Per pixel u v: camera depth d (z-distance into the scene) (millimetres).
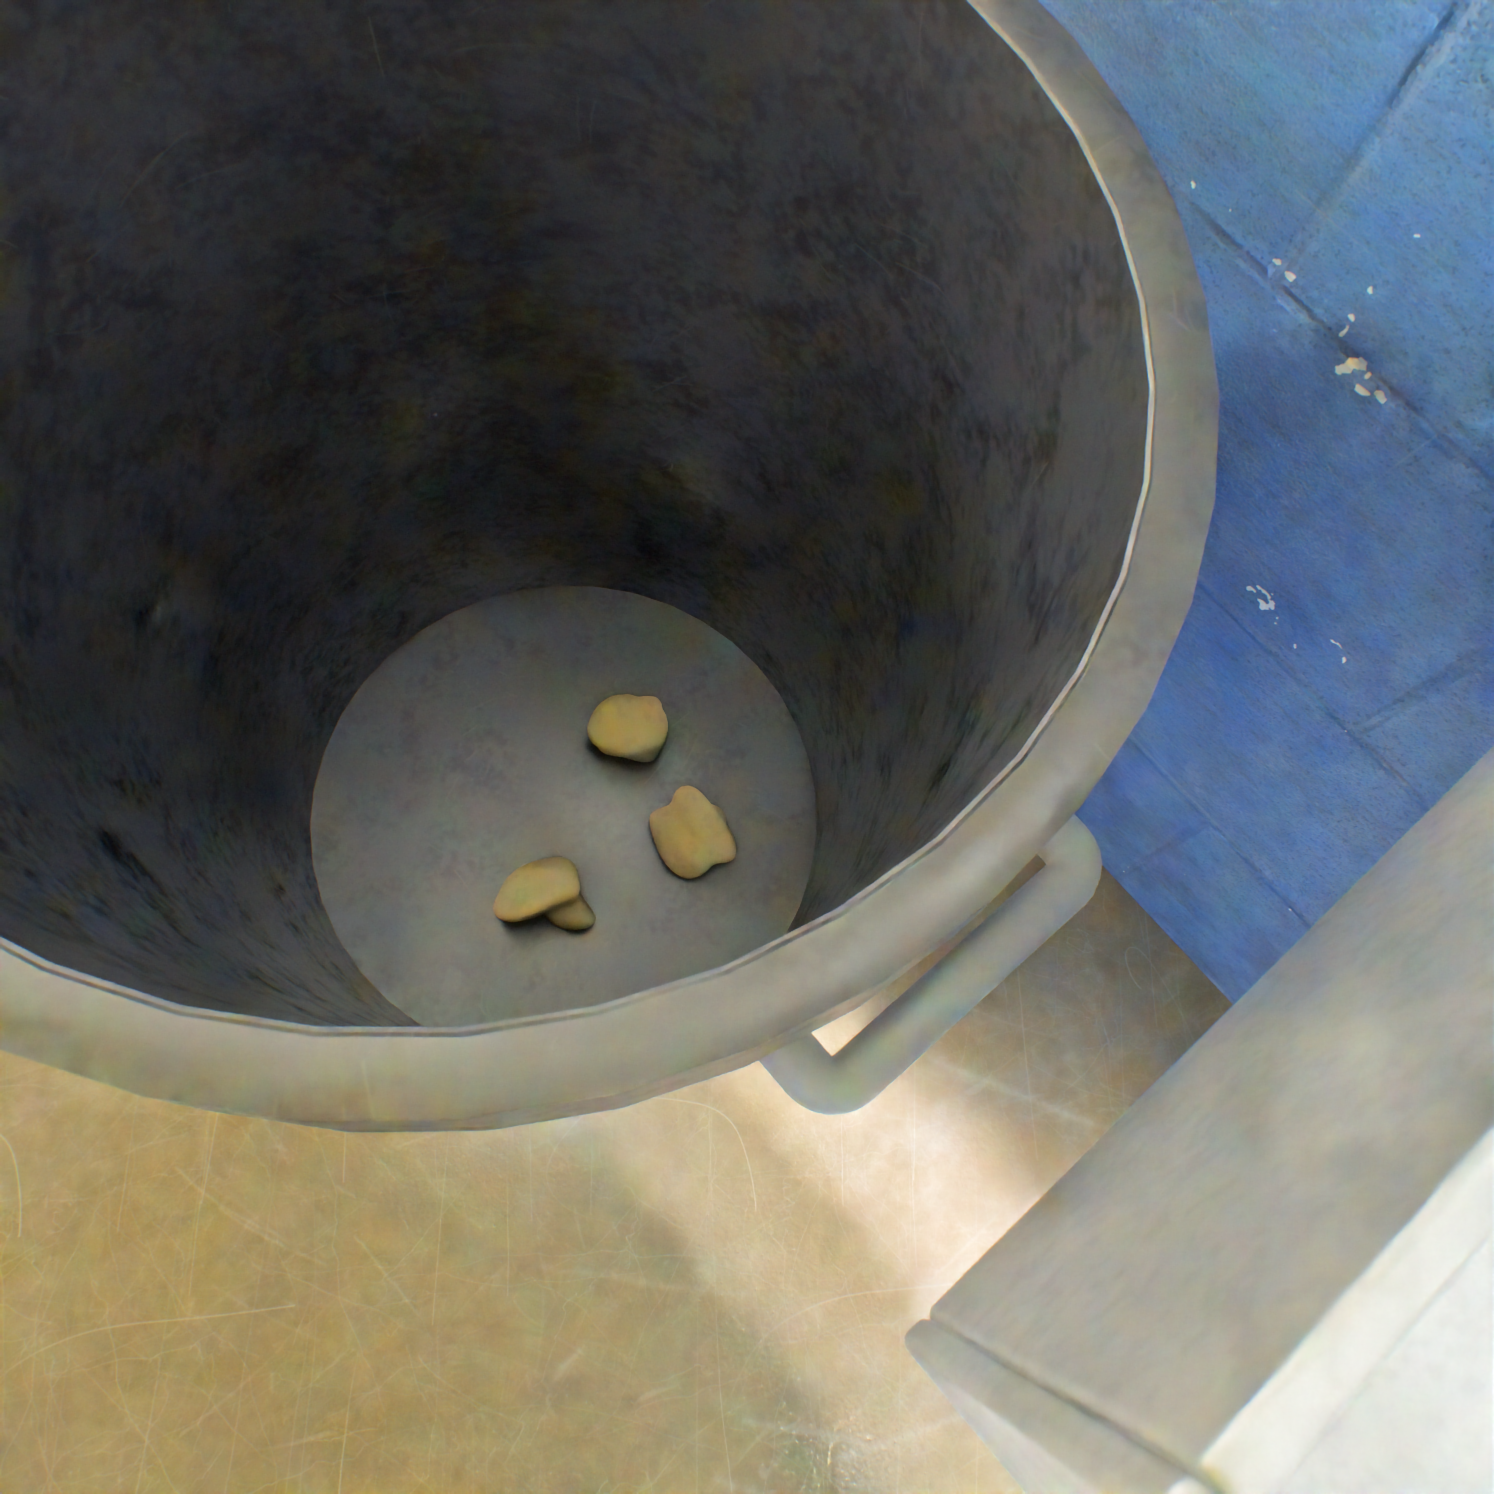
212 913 725
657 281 777
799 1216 1018
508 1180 1004
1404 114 489
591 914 1038
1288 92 520
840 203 653
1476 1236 213
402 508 966
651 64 635
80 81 557
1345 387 593
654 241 746
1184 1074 407
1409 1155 236
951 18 527
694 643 1153
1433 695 676
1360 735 744
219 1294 958
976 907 398
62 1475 912
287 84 621
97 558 700
